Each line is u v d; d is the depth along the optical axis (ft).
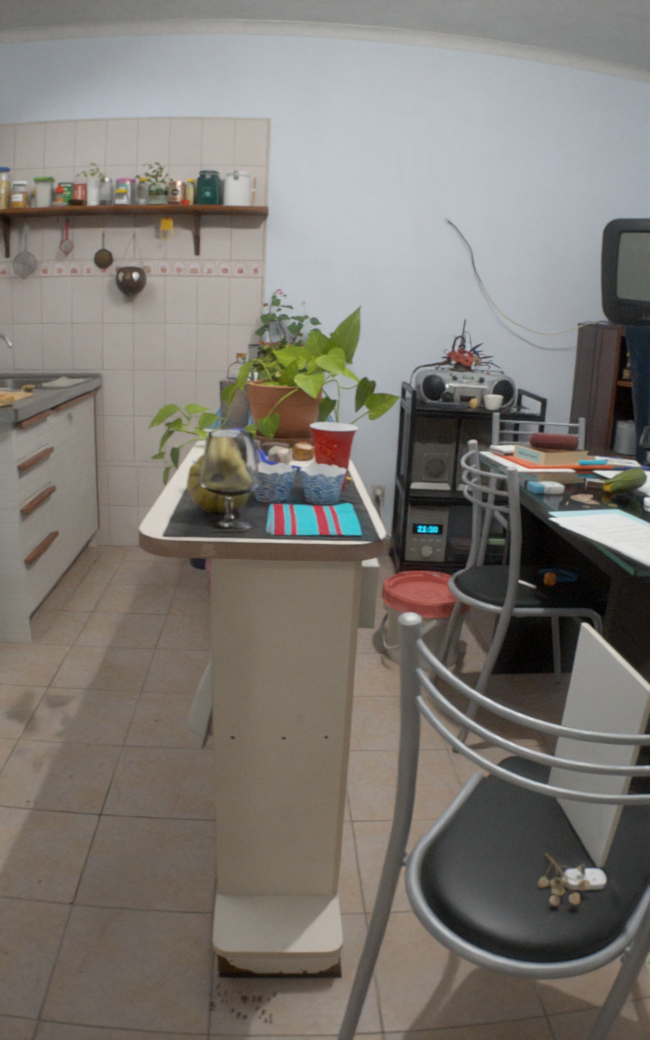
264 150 10.224
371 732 6.767
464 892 2.854
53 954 3.926
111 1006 3.589
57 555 9.324
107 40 9.589
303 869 4.214
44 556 8.753
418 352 11.206
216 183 9.902
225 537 3.116
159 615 9.226
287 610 3.708
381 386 11.333
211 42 9.698
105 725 6.643
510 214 10.644
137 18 9.299
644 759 5.460
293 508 3.567
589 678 3.230
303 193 10.442
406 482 10.201
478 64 9.944
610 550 4.767
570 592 6.400
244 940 3.875
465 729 6.358
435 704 7.308
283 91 9.978
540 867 2.985
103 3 8.658
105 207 9.810
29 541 8.162
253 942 3.864
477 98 10.104
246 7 9.002
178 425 5.463
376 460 11.665
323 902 4.220
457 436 10.702
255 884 4.235
